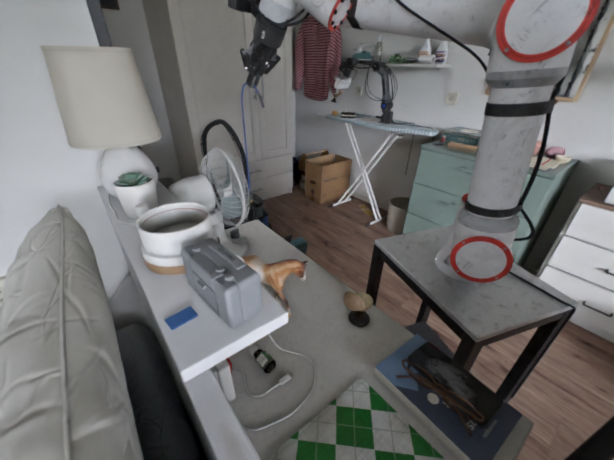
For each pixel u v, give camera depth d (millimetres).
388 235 2439
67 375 254
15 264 441
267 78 2468
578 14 395
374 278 1023
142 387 715
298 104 3395
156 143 2687
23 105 618
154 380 733
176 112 2397
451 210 1882
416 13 589
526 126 490
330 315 685
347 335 635
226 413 284
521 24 425
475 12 558
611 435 331
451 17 576
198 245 386
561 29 409
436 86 2116
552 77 445
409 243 952
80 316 321
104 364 285
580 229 1444
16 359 271
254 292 341
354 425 474
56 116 657
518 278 801
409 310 1700
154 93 2512
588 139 1581
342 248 2261
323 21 607
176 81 2162
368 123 2212
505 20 430
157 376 747
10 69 585
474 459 420
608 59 1436
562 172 1458
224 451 256
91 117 535
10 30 564
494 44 477
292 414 492
